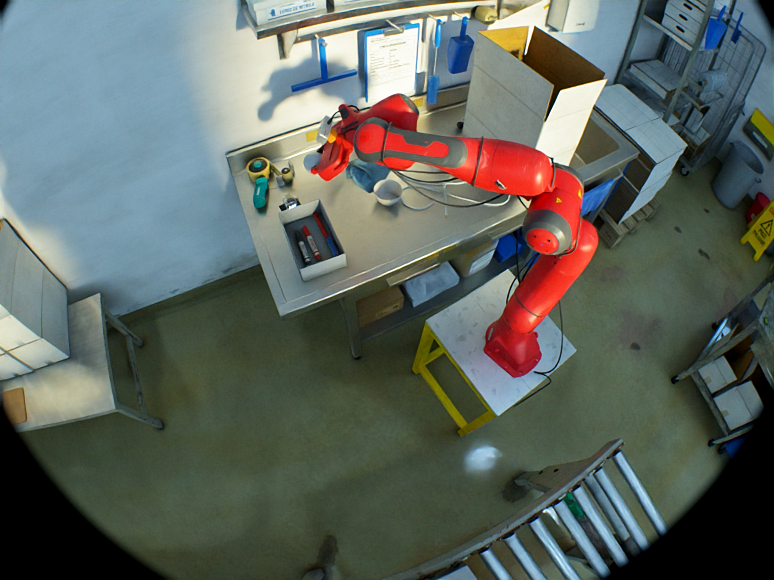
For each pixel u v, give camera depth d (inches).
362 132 32.70
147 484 49.88
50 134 37.58
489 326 50.30
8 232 39.08
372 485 55.58
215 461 56.08
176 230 62.62
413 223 53.25
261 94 52.99
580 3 60.08
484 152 29.78
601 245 88.71
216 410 62.95
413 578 26.14
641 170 73.48
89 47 33.86
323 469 57.28
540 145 49.54
